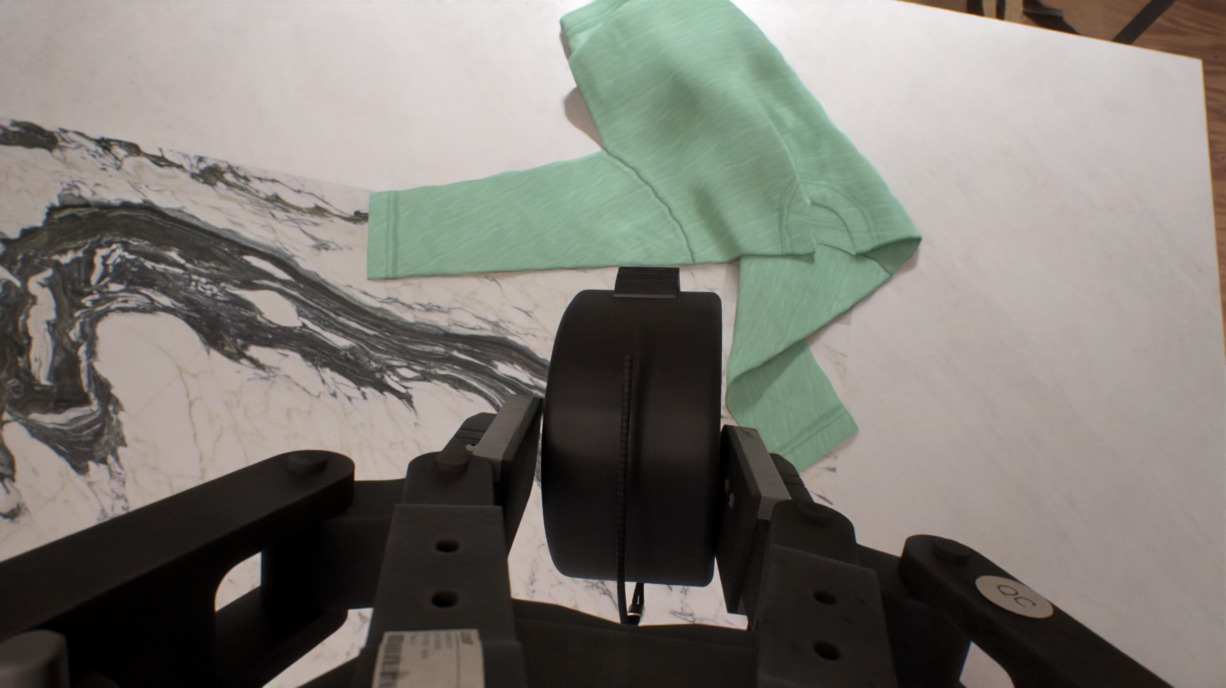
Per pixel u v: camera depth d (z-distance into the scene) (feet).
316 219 1.590
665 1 1.724
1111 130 1.795
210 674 0.248
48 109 1.651
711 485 0.400
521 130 1.702
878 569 0.319
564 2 1.829
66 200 1.572
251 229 1.574
